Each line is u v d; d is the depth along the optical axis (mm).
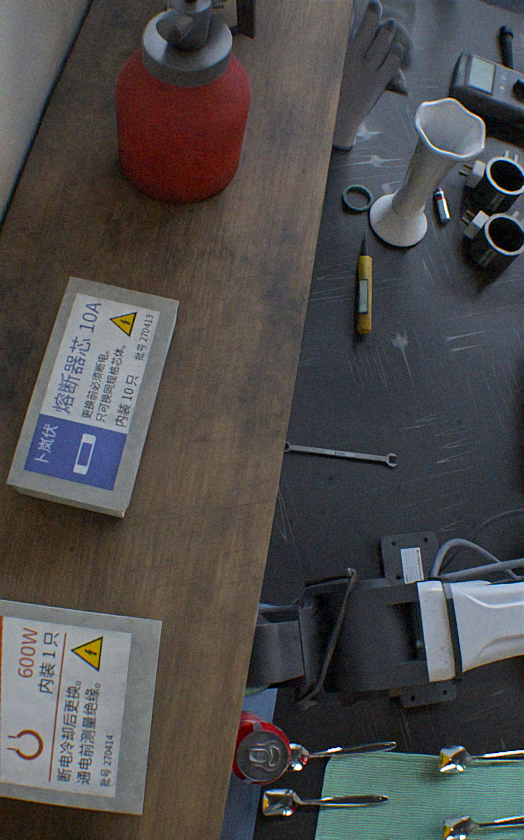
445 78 1060
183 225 449
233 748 369
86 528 390
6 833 338
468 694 806
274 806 737
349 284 930
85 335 388
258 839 729
